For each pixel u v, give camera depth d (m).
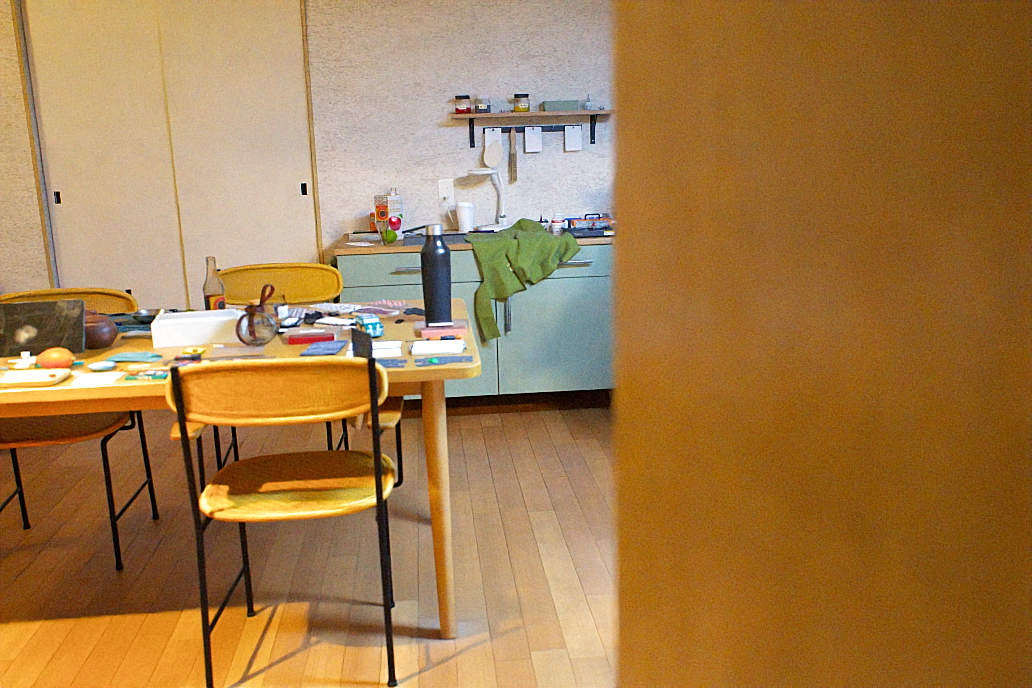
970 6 0.213
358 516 3.183
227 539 3.034
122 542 3.035
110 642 2.437
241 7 4.217
